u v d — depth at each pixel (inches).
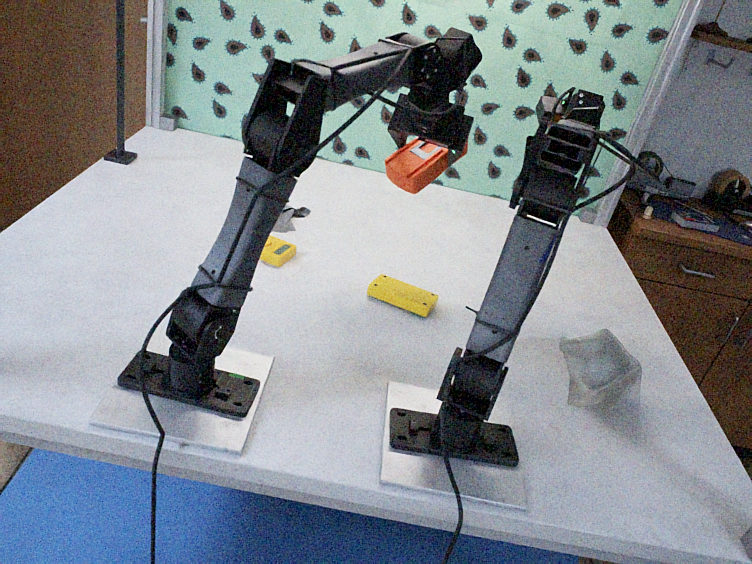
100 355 35.86
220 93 66.78
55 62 75.47
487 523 32.28
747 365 78.51
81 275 42.06
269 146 29.41
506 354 32.15
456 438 33.76
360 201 62.08
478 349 32.48
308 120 29.37
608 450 37.85
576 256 61.46
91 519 51.56
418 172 42.47
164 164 60.09
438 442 34.30
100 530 50.89
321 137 68.48
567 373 43.96
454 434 33.66
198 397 33.63
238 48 64.25
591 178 68.61
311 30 62.83
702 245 69.18
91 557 48.77
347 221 57.59
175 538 51.71
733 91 75.40
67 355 35.29
